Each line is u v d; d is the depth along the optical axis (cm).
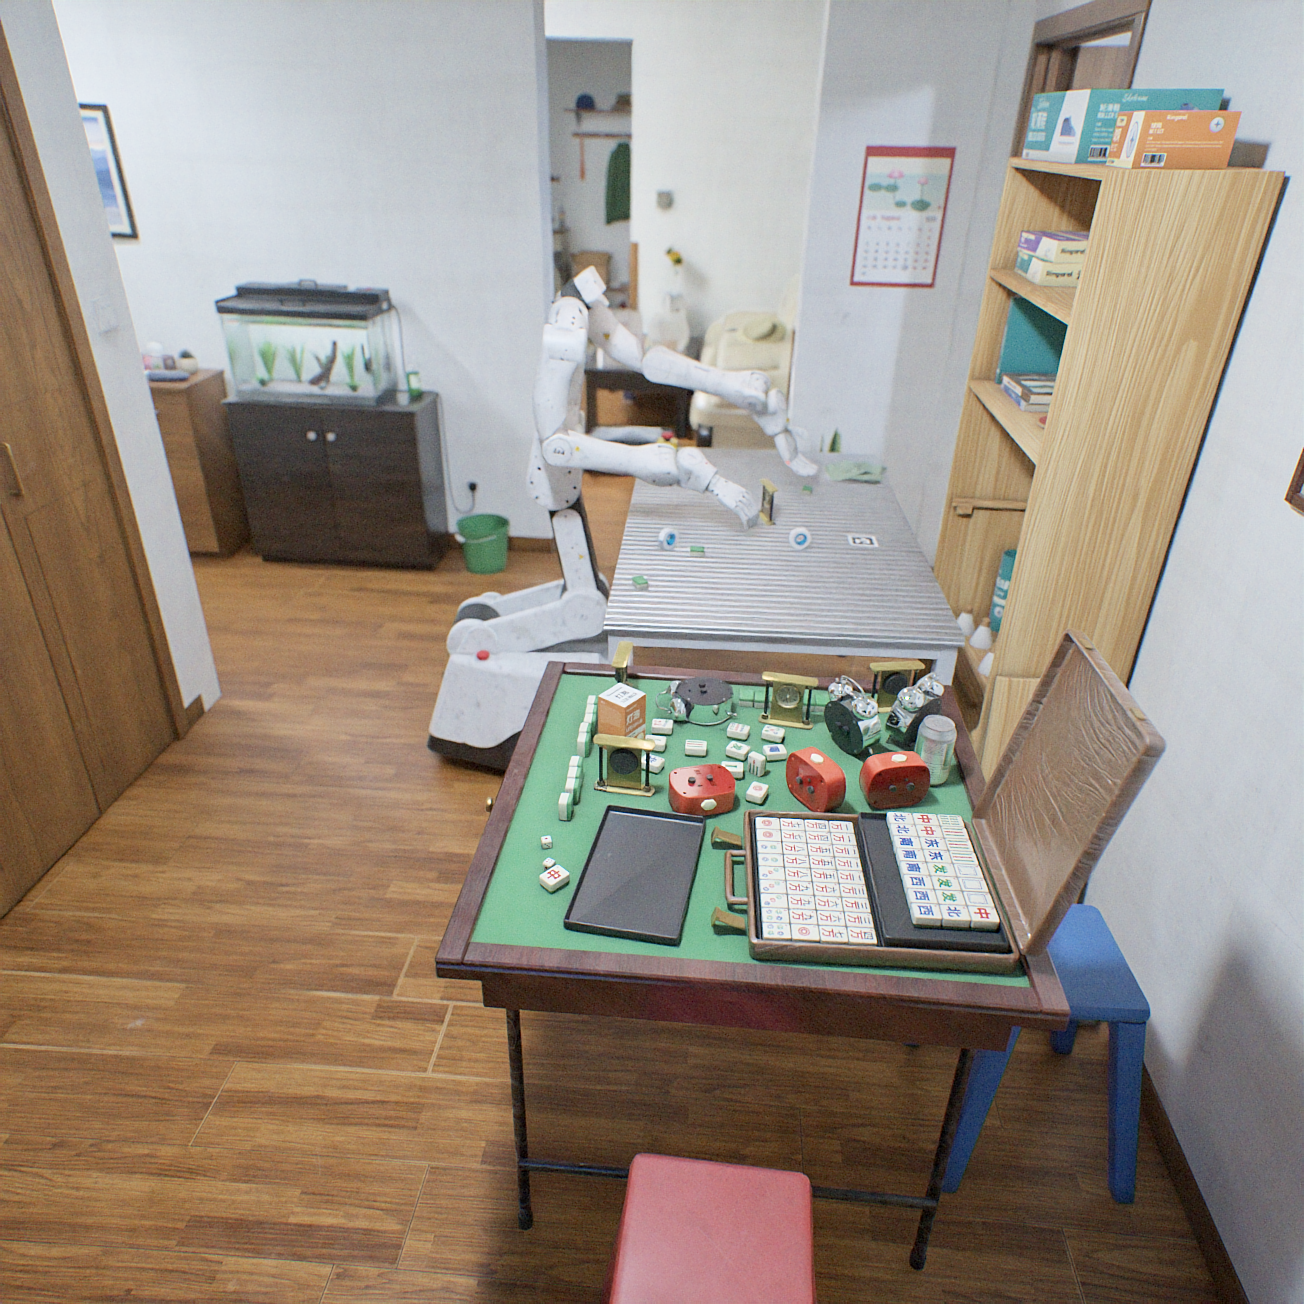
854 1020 140.3
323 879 262.5
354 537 430.9
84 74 384.9
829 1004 135.0
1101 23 272.3
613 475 570.8
